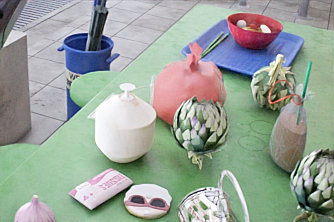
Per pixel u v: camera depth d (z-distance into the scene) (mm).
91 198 807
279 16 4321
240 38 1461
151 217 802
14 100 2149
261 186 909
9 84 2080
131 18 3894
